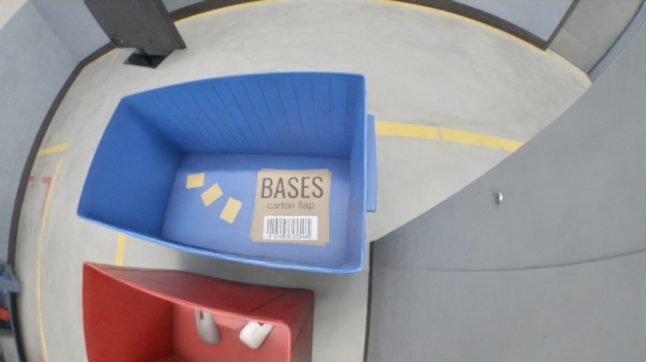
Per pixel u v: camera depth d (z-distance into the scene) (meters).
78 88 0.952
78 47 0.852
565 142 0.052
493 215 0.103
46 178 0.648
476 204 0.121
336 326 0.474
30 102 0.546
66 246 0.513
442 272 0.156
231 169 0.606
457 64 0.788
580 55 0.845
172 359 0.385
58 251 0.499
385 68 0.759
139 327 0.324
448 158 0.624
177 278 0.365
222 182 0.593
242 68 0.777
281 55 0.795
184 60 0.838
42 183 0.637
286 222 0.550
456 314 0.122
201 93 0.367
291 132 0.502
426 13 0.963
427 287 0.179
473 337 0.096
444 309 0.141
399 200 0.581
